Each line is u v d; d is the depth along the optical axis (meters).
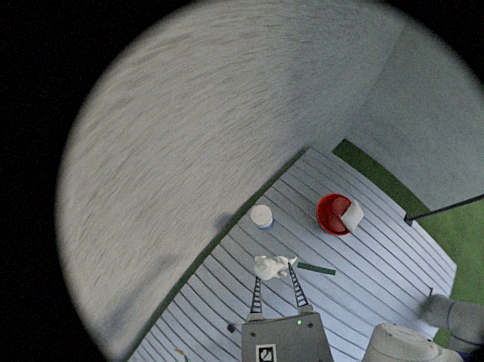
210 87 0.160
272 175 0.642
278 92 0.283
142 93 0.094
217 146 0.265
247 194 0.556
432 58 0.473
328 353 0.135
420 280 0.528
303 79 0.306
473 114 0.522
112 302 0.193
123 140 0.108
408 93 0.800
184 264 0.447
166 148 0.172
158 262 0.306
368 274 0.514
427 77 0.600
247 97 0.231
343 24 0.208
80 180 0.080
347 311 0.463
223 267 0.480
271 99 0.285
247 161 0.401
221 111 0.211
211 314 0.419
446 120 0.723
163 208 0.237
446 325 0.348
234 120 0.251
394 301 0.481
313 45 0.223
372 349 0.129
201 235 0.442
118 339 0.245
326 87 0.427
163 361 0.318
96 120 0.068
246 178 0.465
